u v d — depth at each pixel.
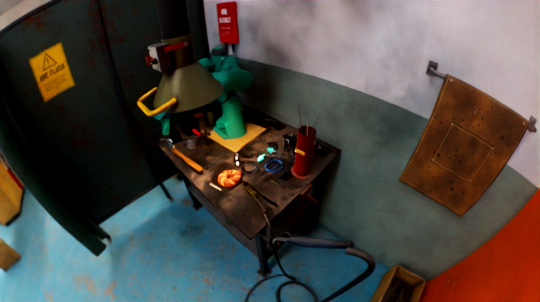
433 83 0.603
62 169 0.992
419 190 0.767
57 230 1.431
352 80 0.869
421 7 0.484
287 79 1.146
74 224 0.873
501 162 0.425
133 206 1.797
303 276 1.315
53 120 0.843
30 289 0.786
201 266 1.381
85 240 0.954
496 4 0.250
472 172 0.541
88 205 1.243
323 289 1.224
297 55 1.009
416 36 0.562
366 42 0.724
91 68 0.930
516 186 0.422
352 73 0.850
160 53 0.524
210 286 1.261
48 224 1.458
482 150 0.479
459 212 0.636
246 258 1.444
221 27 1.232
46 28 0.568
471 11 0.347
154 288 1.201
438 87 0.595
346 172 1.177
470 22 0.373
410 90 0.692
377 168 1.000
